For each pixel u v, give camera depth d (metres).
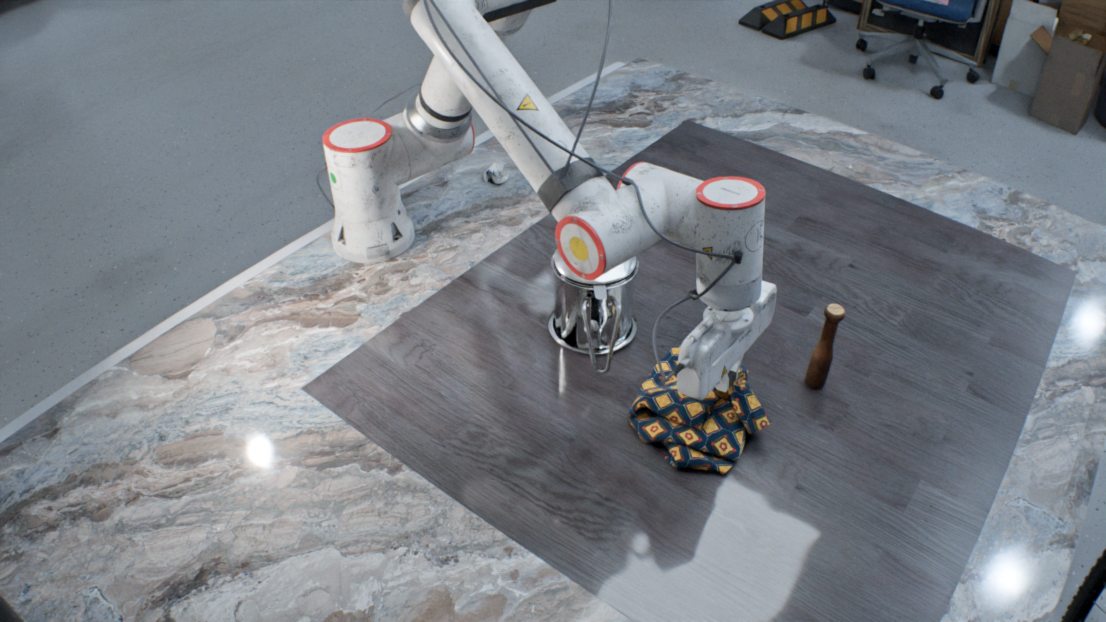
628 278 1.162
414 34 4.333
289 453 1.078
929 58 3.799
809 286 1.349
